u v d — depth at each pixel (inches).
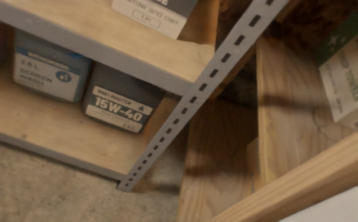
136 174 32.54
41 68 30.77
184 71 21.74
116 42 20.61
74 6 20.88
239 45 18.45
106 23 21.22
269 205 18.96
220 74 20.39
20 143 31.42
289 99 25.93
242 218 21.08
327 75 29.39
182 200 32.93
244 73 42.96
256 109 46.40
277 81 26.67
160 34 22.91
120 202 35.45
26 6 19.17
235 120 42.90
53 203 32.52
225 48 18.76
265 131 22.56
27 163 33.68
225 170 37.43
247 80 42.44
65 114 34.27
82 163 32.69
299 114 25.35
